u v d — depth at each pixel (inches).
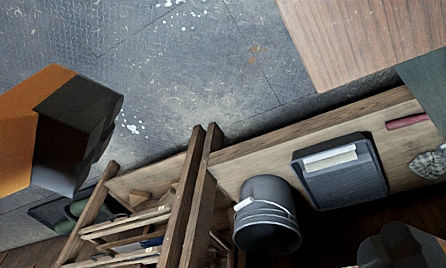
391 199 47.33
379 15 9.80
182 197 44.87
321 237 49.21
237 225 42.85
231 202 62.44
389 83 47.68
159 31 46.41
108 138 2.55
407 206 45.21
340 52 10.82
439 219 41.54
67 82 2.08
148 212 46.88
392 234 2.83
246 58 47.78
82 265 46.33
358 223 47.50
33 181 2.13
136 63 50.76
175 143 62.62
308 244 49.57
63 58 51.75
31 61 52.94
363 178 43.15
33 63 53.18
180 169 57.23
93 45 49.37
